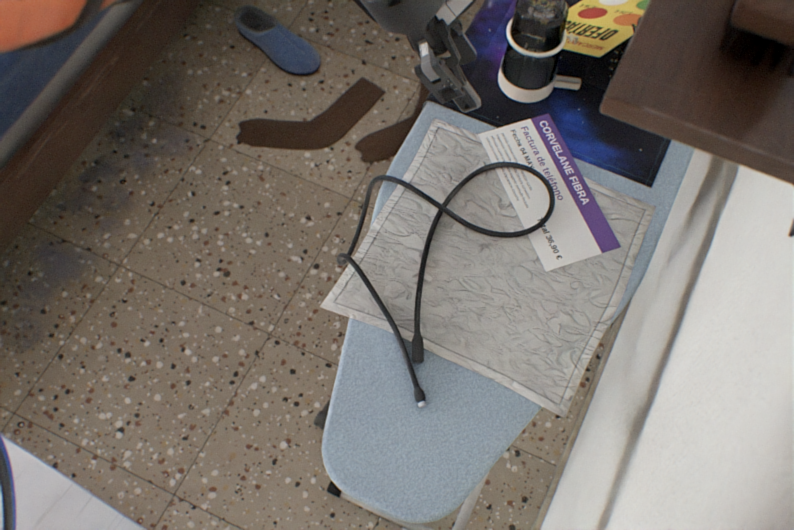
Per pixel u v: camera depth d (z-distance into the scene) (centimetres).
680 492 63.9
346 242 202.9
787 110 49.1
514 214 104.3
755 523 44.4
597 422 147.4
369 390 94.0
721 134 48.3
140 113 218.6
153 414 183.4
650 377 106.6
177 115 218.5
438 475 90.0
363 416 92.7
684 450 68.9
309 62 221.6
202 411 183.9
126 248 201.2
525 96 110.7
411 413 92.9
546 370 95.3
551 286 100.0
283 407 184.6
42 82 170.8
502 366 95.4
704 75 50.2
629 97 49.4
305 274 198.9
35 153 172.8
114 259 199.9
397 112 220.1
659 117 49.1
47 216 204.7
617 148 108.8
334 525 173.7
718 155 49.5
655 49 51.0
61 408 183.7
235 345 190.8
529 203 104.8
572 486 142.5
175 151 213.6
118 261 199.7
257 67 225.9
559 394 94.1
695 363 80.6
